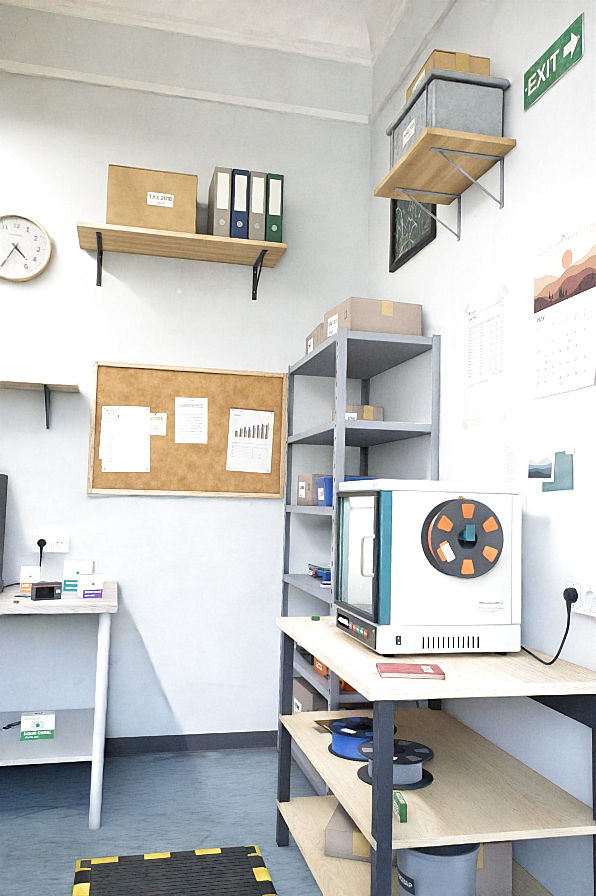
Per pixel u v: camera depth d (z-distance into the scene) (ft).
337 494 7.654
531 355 7.354
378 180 12.135
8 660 10.799
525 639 7.243
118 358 11.425
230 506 11.666
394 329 9.640
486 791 6.338
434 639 6.496
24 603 8.685
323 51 12.471
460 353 8.899
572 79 6.897
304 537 11.902
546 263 7.145
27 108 11.362
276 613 11.722
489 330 8.211
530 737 7.093
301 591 11.835
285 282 12.104
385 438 10.423
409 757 6.462
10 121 11.293
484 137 7.744
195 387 11.610
